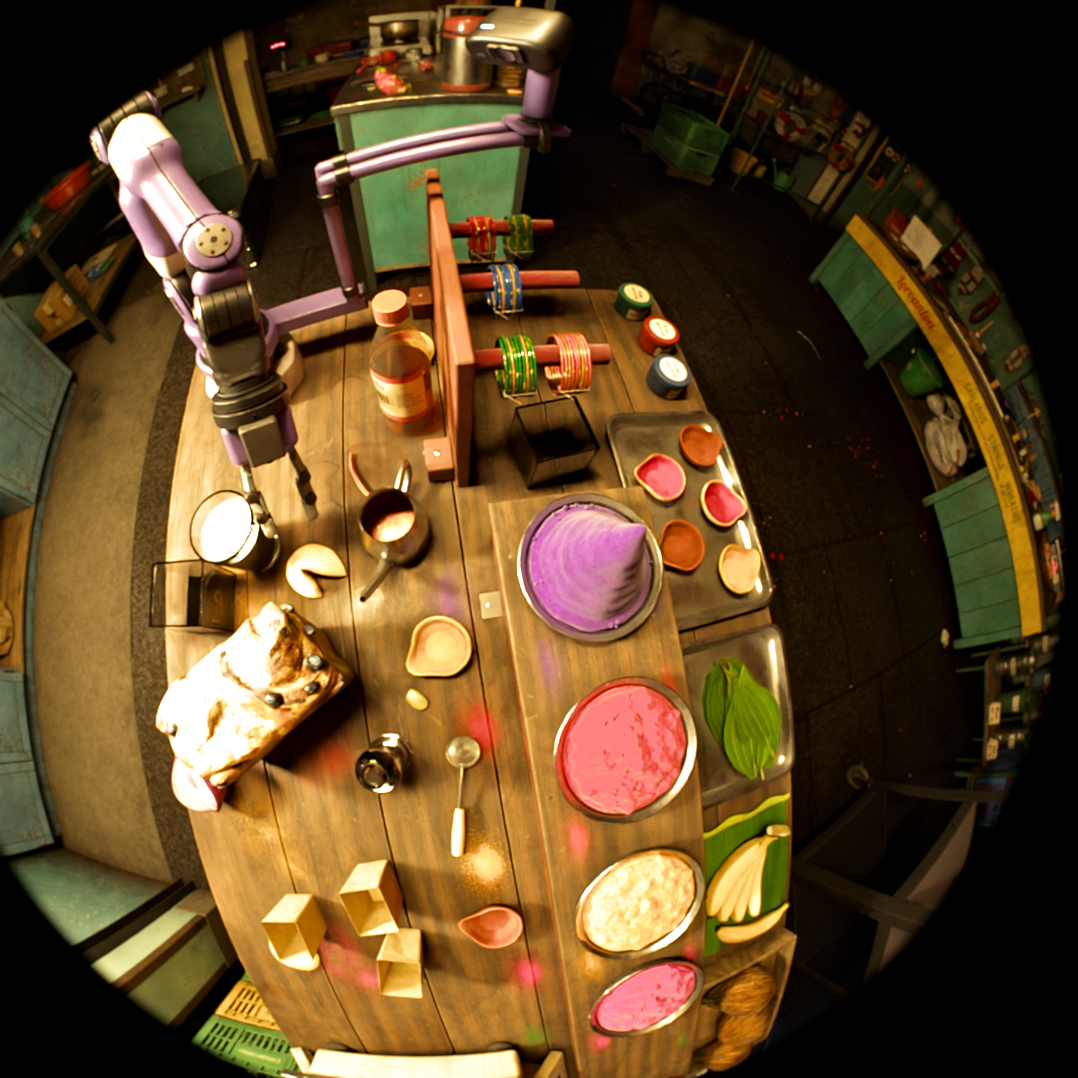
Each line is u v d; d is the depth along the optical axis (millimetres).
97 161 951
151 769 971
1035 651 762
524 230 422
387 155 283
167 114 969
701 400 579
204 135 1299
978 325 1545
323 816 393
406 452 517
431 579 477
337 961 332
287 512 486
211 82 908
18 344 823
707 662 467
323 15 1282
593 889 304
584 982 280
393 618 462
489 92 751
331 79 2046
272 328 445
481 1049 291
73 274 1077
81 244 1238
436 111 793
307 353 553
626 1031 239
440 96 731
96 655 1050
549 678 374
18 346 827
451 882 382
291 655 317
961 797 515
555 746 337
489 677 452
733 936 336
